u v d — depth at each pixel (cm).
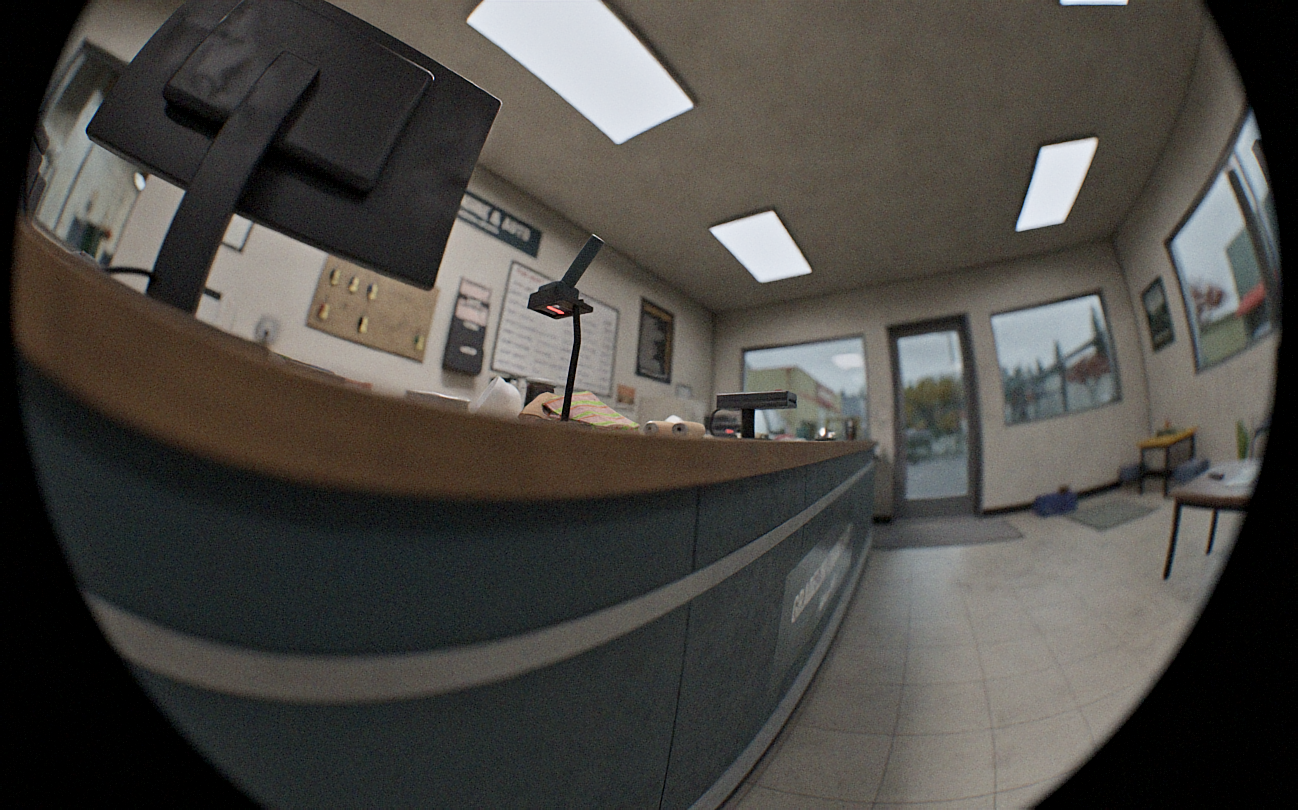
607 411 76.1
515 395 82.2
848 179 237.8
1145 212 126.6
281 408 9.1
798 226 302.5
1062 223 212.5
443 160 41.9
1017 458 231.9
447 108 42.8
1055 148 144.2
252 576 7.3
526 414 66.0
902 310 362.4
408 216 37.6
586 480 20.5
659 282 423.1
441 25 143.2
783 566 55.2
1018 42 99.7
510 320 259.6
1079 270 227.4
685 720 26.9
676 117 207.1
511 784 10.7
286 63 22.2
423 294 207.4
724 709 33.6
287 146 24.7
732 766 31.8
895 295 372.3
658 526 30.3
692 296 469.3
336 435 10.7
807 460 59.6
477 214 248.2
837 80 164.3
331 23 27.0
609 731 19.2
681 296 457.1
